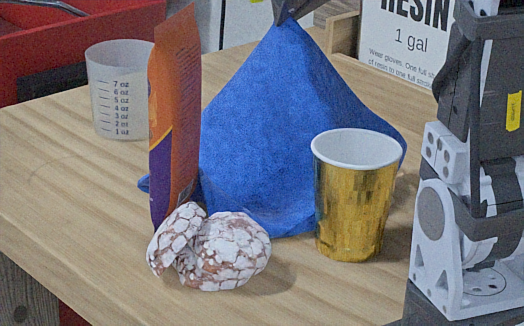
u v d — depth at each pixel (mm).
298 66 985
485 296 767
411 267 795
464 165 730
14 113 1207
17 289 1183
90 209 1017
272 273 930
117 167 1098
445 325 763
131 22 1623
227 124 1029
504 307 766
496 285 781
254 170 1024
